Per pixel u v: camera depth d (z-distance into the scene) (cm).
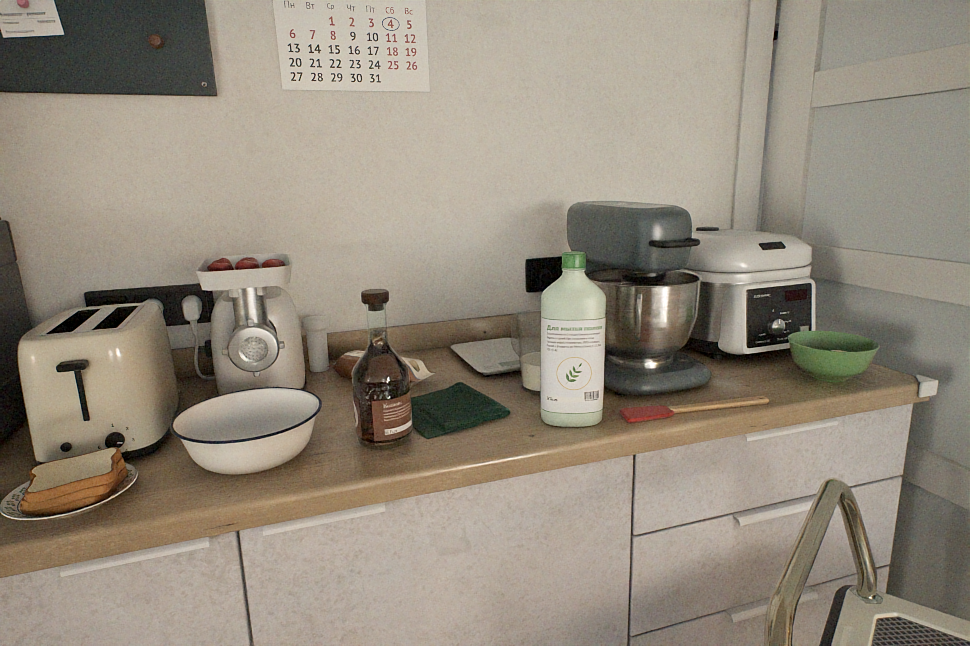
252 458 82.0
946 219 123.7
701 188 160.0
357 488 83.5
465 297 146.0
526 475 94.2
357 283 137.2
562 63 140.8
